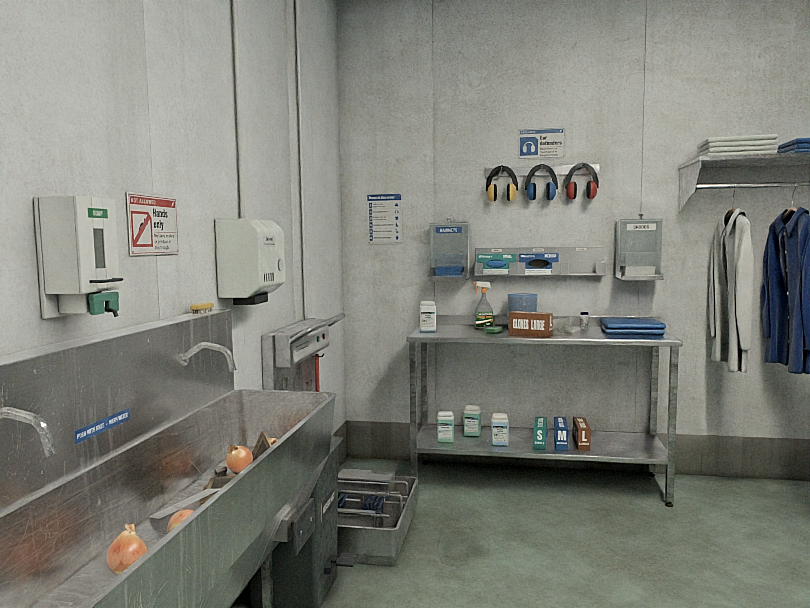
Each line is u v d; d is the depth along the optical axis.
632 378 3.614
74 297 1.421
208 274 2.167
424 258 3.761
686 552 2.720
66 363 1.352
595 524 2.998
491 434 3.410
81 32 1.526
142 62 1.776
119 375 1.534
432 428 3.749
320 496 2.290
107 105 1.625
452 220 3.707
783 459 3.508
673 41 3.389
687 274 3.501
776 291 3.262
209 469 1.922
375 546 2.618
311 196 3.259
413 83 3.665
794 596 2.376
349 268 3.853
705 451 3.580
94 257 1.411
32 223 1.375
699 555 2.693
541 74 3.530
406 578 2.539
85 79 1.541
